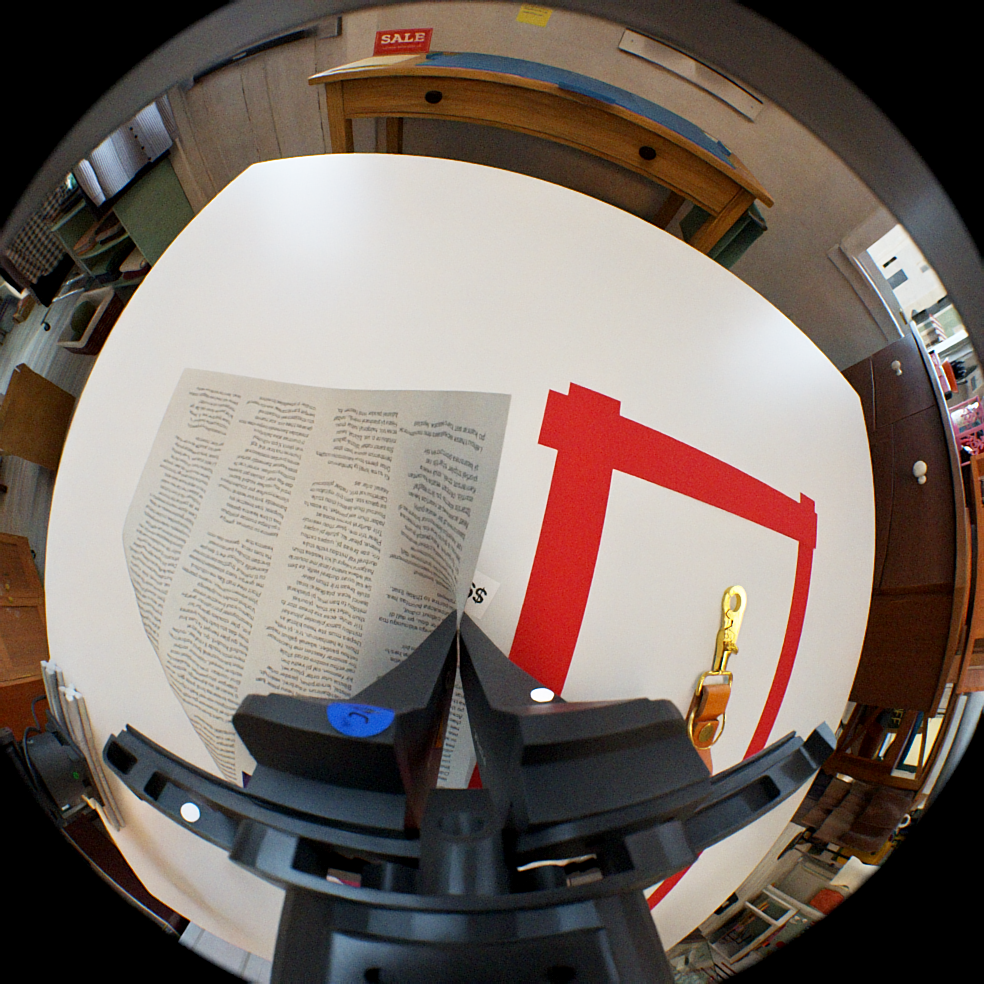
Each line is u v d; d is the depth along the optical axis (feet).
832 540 0.636
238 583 0.392
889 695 0.610
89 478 0.377
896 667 0.582
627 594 0.510
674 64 0.696
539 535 0.506
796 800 0.463
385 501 0.445
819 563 0.609
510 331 0.564
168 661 0.293
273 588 0.407
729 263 1.879
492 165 2.509
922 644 0.407
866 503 0.725
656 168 1.316
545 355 0.565
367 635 0.417
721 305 0.700
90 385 0.402
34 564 1.544
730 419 0.617
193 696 0.288
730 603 0.538
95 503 0.374
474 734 0.264
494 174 0.672
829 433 0.716
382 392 0.446
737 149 1.308
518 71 0.875
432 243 0.584
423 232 0.588
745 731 0.493
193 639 0.325
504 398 0.303
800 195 1.320
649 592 0.516
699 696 0.472
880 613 0.709
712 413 0.609
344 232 0.564
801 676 0.543
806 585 0.586
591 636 0.489
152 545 0.359
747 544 0.568
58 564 0.311
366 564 0.439
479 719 0.239
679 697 0.489
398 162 0.642
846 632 0.603
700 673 0.503
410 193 0.614
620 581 0.512
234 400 0.466
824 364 0.801
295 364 0.497
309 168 0.606
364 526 0.452
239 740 0.293
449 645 0.294
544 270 0.609
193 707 0.281
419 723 0.179
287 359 0.496
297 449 0.470
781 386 0.689
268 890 0.236
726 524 0.566
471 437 0.339
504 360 0.551
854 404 0.823
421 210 0.603
